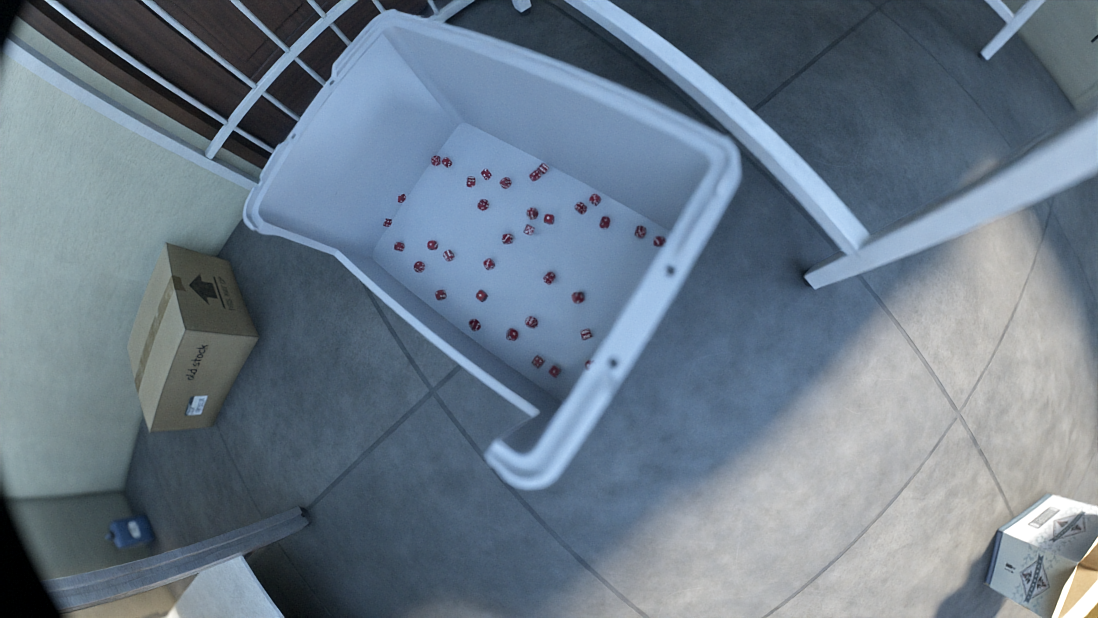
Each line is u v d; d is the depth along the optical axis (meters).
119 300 0.513
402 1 0.802
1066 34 0.517
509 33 0.824
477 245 0.715
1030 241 0.618
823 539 0.564
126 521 0.518
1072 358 0.539
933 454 0.568
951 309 0.620
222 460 0.683
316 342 0.718
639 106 0.399
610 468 0.630
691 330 0.664
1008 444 0.537
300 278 0.752
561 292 0.685
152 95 0.371
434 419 0.669
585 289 0.683
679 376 0.651
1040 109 0.679
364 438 0.671
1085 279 0.569
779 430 0.617
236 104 0.633
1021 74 0.707
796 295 0.659
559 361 0.663
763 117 0.729
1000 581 0.404
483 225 0.721
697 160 0.409
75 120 0.204
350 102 0.498
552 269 0.694
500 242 0.712
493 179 0.738
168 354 0.498
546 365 0.664
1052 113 0.672
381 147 0.613
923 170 0.680
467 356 0.559
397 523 0.632
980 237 0.639
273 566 0.615
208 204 0.681
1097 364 0.512
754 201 0.697
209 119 0.562
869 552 0.543
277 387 0.707
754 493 0.599
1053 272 0.593
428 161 0.751
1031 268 0.607
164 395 0.498
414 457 0.657
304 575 0.610
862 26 0.763
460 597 0.592
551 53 0.799
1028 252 0.615
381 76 0.523
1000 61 0.721
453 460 0.652
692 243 0.355
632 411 0.647
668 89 0.757
